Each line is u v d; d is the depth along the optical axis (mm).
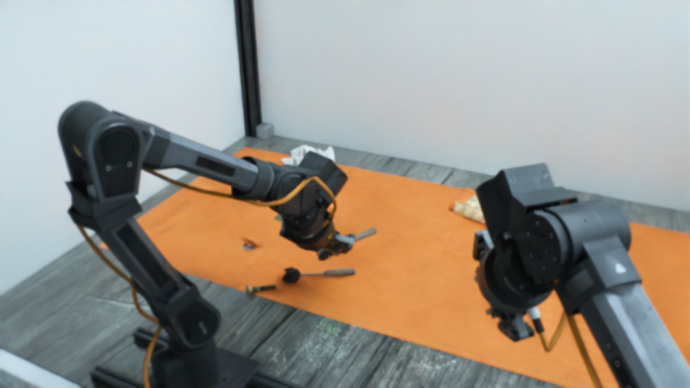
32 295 1054
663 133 1261
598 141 1330
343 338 956
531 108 1363
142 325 984
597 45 1240
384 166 1529
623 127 1292
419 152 1541
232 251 1181
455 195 1385
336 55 1518
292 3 1505
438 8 1352
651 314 427
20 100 1014
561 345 935
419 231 1245
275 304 1034
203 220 1289
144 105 1308
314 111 1624
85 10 1104
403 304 1031
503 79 1361
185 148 668
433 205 1344
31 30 1005
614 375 424
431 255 1161
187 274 1113
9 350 927
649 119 1261
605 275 433
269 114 1693
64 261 1151
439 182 1447
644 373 400
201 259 1156
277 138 1698
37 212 1096
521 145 1414
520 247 503
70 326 980
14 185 1038
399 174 1487
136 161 607
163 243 1208
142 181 1352
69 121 600
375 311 1015
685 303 1022
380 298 1046
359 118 1573
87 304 1033
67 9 1065
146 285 700
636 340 412
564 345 935
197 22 1417
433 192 1400
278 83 1633
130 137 592
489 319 993
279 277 1103
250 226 1266
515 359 909
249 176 753
